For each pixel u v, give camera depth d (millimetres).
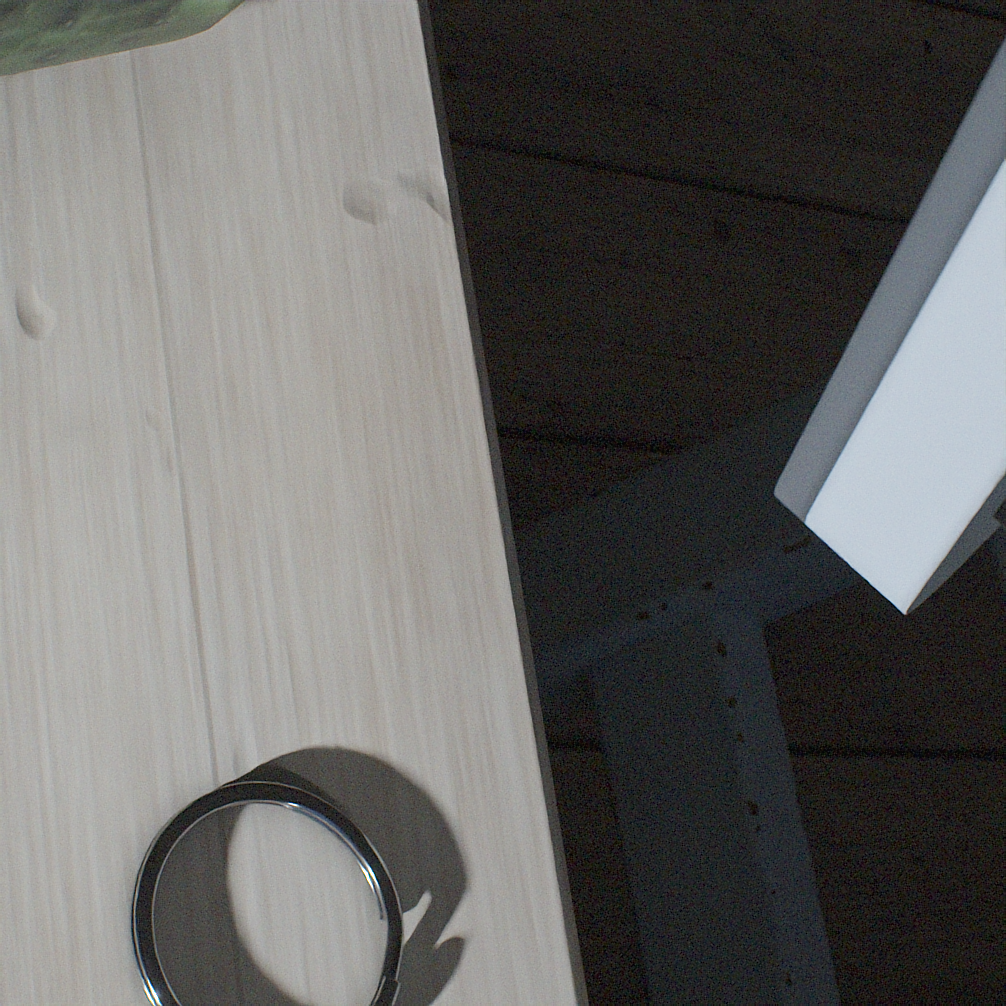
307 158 298
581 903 1207
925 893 1333
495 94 1372
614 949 1208
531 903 276
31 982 241
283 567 275
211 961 252
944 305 74
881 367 79
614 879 1223
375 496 285
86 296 273
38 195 274
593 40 1429
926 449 80
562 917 278
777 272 1445
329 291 292
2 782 247
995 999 1333
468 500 292
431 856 272
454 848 274
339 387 288
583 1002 276
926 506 83
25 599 256
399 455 289
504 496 297
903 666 1385
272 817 262
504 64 1384
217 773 261
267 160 294
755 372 1405
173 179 285
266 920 258
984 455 78
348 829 264
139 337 275
